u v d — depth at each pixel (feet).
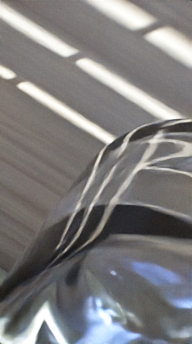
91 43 0.567
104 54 0.567
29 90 0.588
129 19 0.556
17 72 0.585
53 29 0.569
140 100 0.573
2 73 0.587
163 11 0.549
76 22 0.564
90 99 0.580
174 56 0.558
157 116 0.574
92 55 0.569
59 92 0.583
